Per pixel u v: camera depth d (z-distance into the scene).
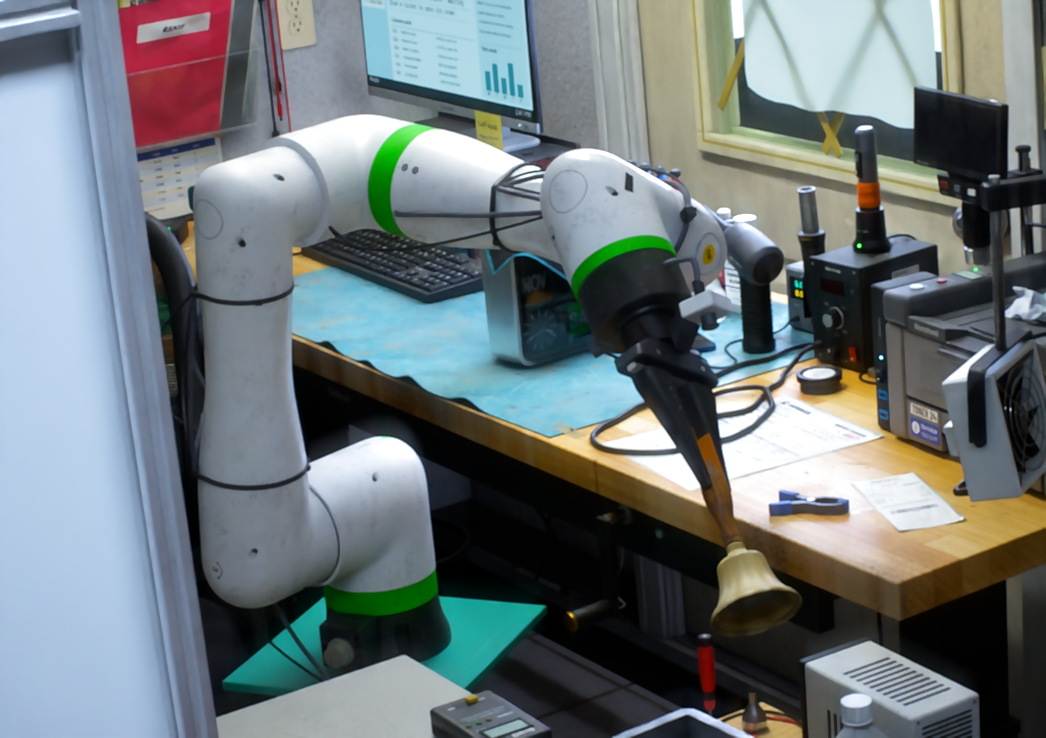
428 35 4.017
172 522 1.234
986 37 3.429
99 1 1.158
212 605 3.502
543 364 3.407
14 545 1.208
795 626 4.164
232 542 2.708
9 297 1.180
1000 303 2.432
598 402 3.226
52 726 1.239
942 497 2.788
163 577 1.235
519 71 3.809
